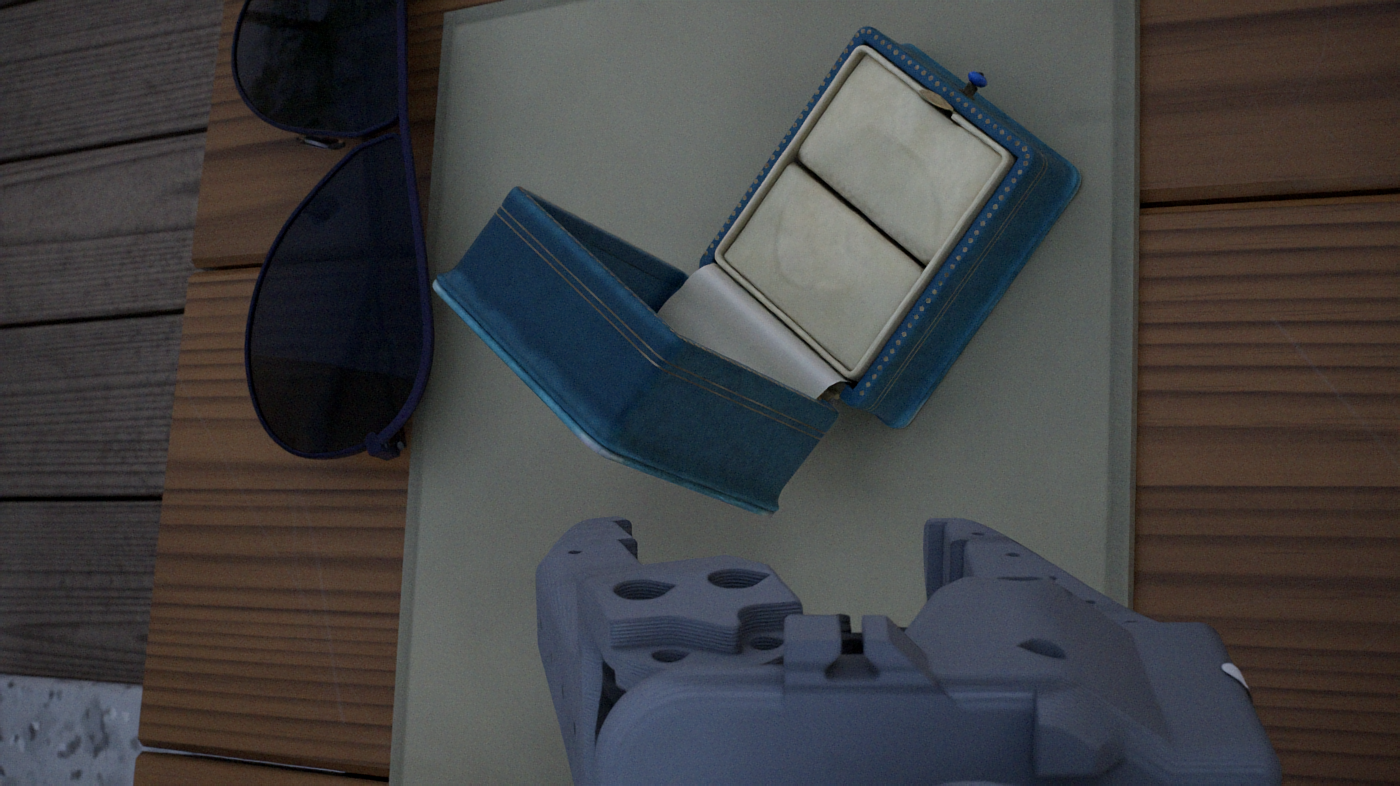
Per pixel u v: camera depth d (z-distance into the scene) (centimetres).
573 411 38.8
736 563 23.3
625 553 27.9
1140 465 42.2
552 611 26.4
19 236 182.1
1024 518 43.0
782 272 44.6
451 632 50.6
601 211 50.2
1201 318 42.0
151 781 55.8
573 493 49.3
